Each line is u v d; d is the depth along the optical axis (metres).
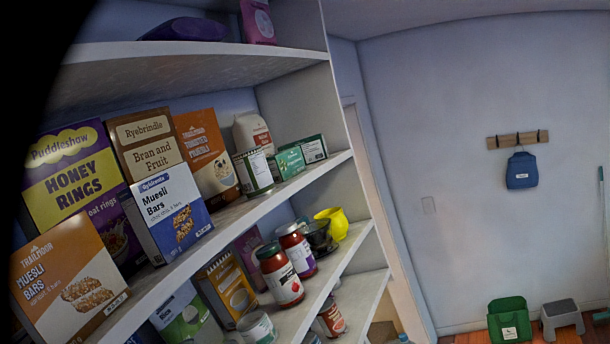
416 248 2.530
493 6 1.513
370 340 2.484
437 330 2.982
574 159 2.395
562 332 2.969
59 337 0.164
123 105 0.328
